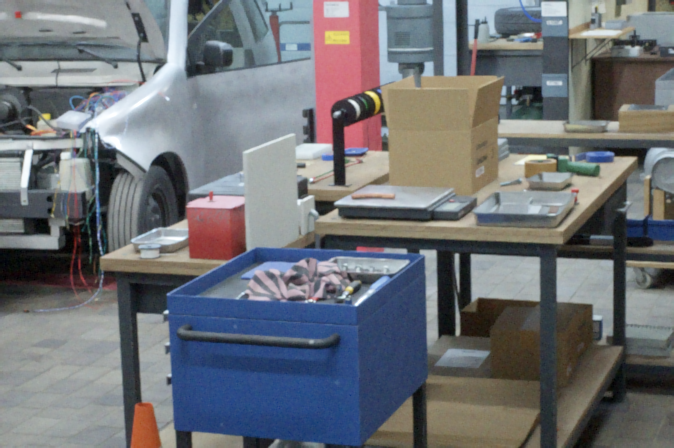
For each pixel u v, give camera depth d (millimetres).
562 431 4482
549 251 4134
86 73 7454
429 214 4239
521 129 5536
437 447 4396
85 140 6978
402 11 9177
